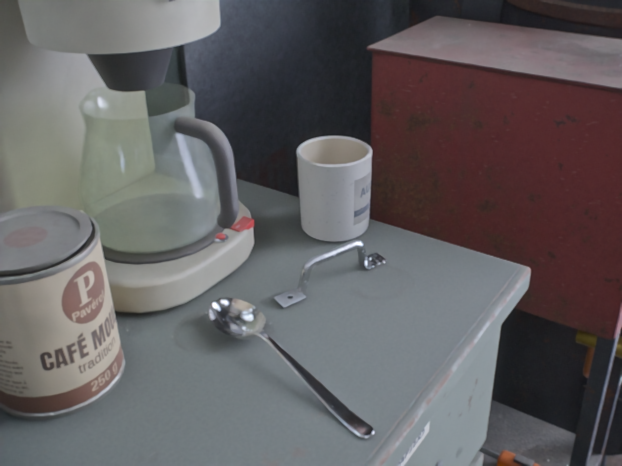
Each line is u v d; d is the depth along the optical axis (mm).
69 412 497
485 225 807
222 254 625
